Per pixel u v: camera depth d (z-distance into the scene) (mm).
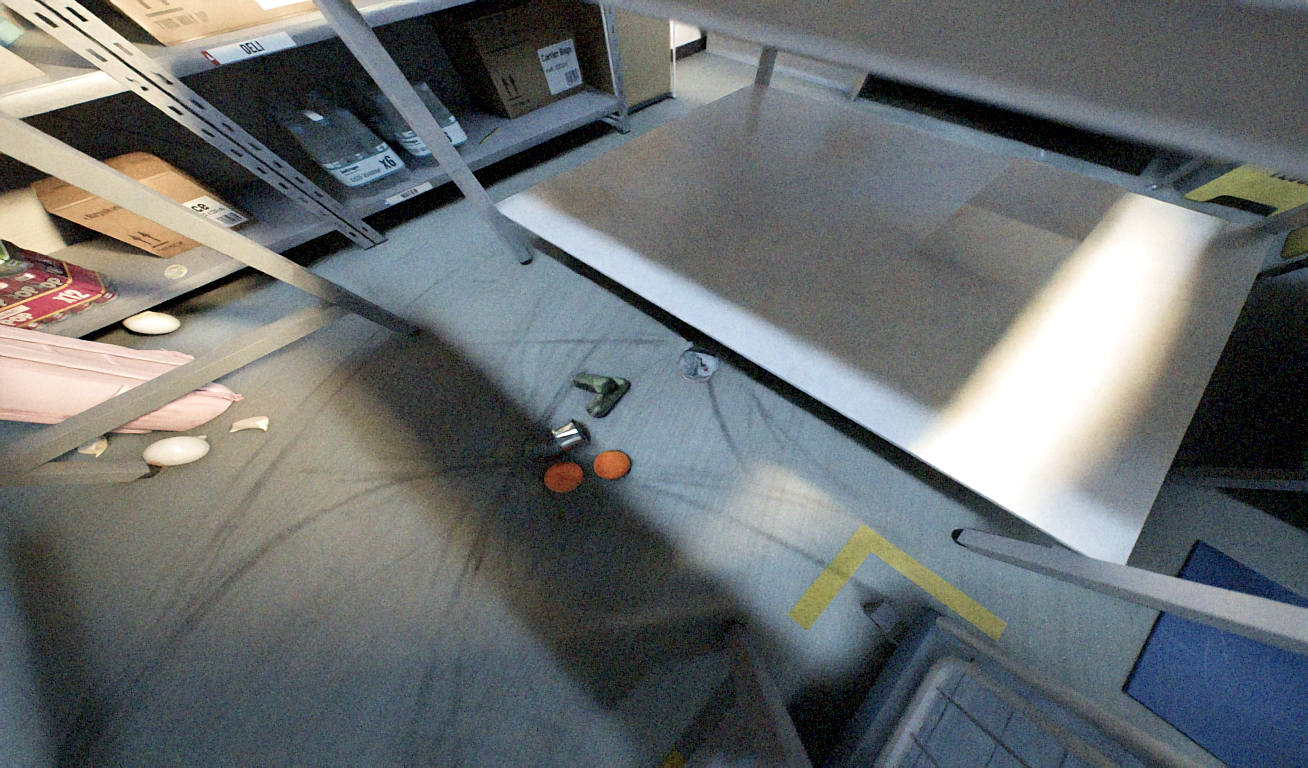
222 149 746
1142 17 106
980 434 542
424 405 825
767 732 361
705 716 545
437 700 561
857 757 407
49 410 613
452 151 675
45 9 525
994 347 621
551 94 1262
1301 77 99
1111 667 564
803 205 830
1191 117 115
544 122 1221
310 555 670
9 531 704
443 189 1254
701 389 830
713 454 752
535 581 641
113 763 533
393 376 867
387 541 680
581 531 681
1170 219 778
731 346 634
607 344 901
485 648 593
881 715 425
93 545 688
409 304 984
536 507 705
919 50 142
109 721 557
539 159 1337
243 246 548
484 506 708
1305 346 853
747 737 387
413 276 1039
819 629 596
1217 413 773
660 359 875
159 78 632
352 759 530
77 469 654
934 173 883
